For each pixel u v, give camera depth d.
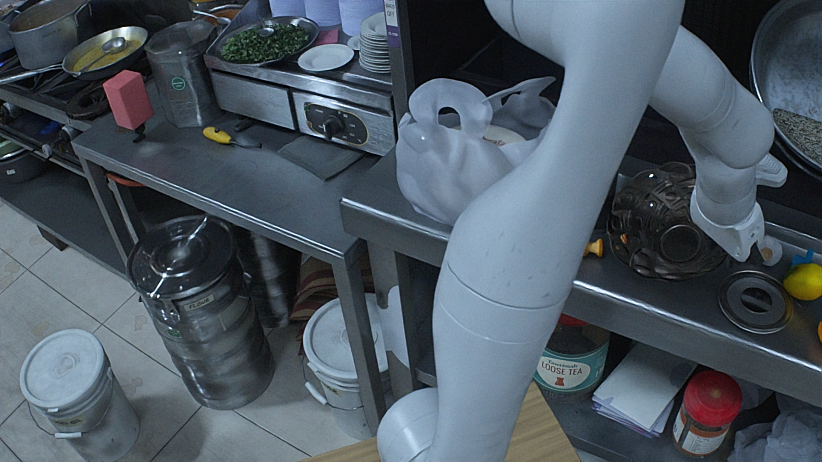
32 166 2.924
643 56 0.351
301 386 2.122
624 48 0.341
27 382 1.754
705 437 1.236
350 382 1.737
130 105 1.606
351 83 1.437
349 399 1.798
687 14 1.276
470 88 1.108
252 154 1.602
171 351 1.928
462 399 0.500
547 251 0.423
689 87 0.479
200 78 1.648
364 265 1.957
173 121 1.721
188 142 1.673
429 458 0.542
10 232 2.857
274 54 1.513
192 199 1.531
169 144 1.677
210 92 1.689
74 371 1.779
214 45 1.610
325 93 1.442
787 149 1.054
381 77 1.412
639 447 1.341
